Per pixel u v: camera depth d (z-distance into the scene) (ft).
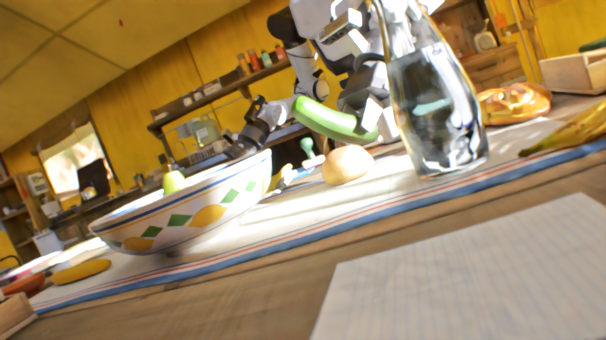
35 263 3.473
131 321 0.987
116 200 10.245
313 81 4.340
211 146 10.277
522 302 0.464
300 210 1.551
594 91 1.376
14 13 8.042
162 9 9.470
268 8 10.147
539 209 0.698
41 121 12.867
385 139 2.430
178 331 0.815
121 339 0.880
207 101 10.396
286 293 0.814
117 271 1.747
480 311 0.487
